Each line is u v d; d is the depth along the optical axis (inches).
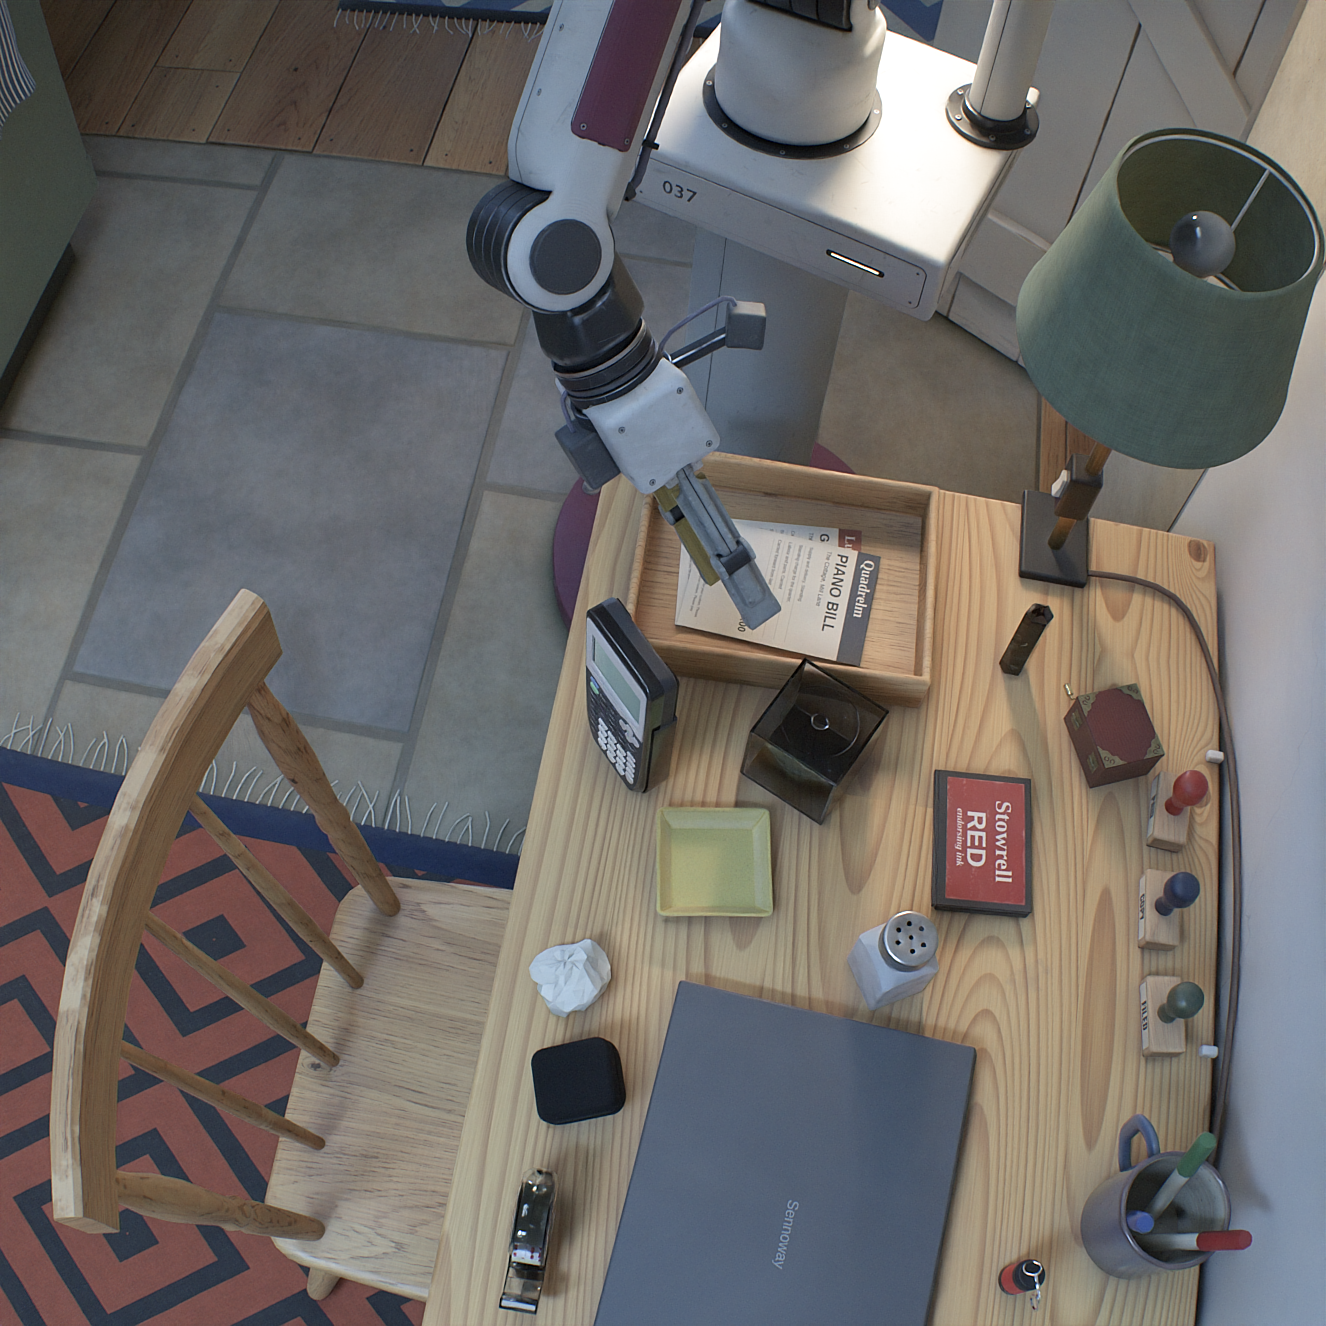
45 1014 70.01
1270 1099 39.13
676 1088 40.70
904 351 91.39
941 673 48.06
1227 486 52.51
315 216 94.77
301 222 94.49
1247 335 35.12
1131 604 49.59
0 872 73.25
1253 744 45.92
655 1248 38.65
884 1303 38.14
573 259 32.46
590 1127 41.00
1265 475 48.50
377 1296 64.86
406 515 84.32
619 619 39.89
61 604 80.80
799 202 49.82
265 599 81.46
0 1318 62.94
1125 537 50.83
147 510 83.83
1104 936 44.16
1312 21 47.05
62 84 81.20
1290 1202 36.18
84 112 99.25
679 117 51.51
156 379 88.20
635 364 34.92
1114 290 36.03
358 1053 52.73
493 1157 40.49
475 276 92.74
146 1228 65.57
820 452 85.26
